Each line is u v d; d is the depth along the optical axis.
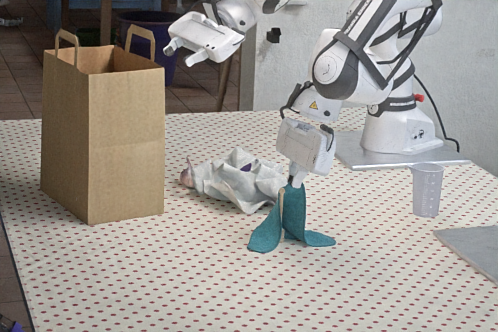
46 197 2.600
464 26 4.017
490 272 2.259
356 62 2.236
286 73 3.827
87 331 1.948
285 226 2.426
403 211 2.622
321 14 3.836
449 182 2.850
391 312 2.082
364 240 2.431
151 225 2.458
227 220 2.510
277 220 2.387
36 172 2.773
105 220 2.457
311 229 2.480
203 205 2.598
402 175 2.888
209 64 8.224
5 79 7.489
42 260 2.241
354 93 2.263
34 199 2.584
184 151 3.001
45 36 8.930
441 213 2.621
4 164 2.822
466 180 2.873
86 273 2.189
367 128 3.068
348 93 2.247
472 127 4.088
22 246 2.307
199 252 2.321
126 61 2.640
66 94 2.504
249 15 2.695
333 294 2.148
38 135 3.082
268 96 3.819
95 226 2.436
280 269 2.254
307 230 2.419
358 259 2.324
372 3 2.247
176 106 7.017
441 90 4.025
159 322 1.996
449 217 2.597
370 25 2.233
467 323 2.051
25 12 9.906
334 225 2.511
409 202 2.686
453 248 2.390
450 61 4.020
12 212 2.495
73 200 2.494
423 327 2.027
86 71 2.670
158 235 2.402
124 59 2.648
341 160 2.968
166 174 2.805
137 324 1.984
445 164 2.984
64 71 2.508
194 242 2.373
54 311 2.019
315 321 2.030
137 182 2.485
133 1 8.966
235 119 3.338
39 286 2.120
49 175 2.599
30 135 3.078
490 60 4.071
